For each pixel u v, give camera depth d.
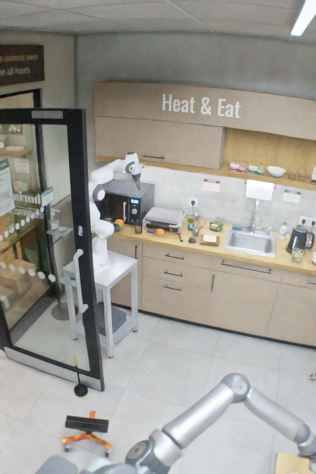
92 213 2.417
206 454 2.116
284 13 1.331
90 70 2.993
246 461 2.055
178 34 2.615
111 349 2.850
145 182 3.343
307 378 2.698
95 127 2.982
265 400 0.977
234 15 1.581
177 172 3.192
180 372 2.789
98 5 1.436
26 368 2.729
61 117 1.614
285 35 2.121
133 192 3.076
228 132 2.881
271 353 2.977
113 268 2.724
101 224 2.545
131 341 3.097
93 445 2.153
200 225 3.194
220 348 3.041
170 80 2.828
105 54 2.880
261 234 3.071
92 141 3.330
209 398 0.965
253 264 2.740
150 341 3.105
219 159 2.777
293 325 2.880
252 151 2.889
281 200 2.992
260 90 2.633
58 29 2.376
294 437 0.943
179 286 3.072
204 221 3.273
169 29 2.485
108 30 2.591
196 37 2.585
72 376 2.593
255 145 2.857
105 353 2.950
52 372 2.661
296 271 2.643
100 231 2.544
